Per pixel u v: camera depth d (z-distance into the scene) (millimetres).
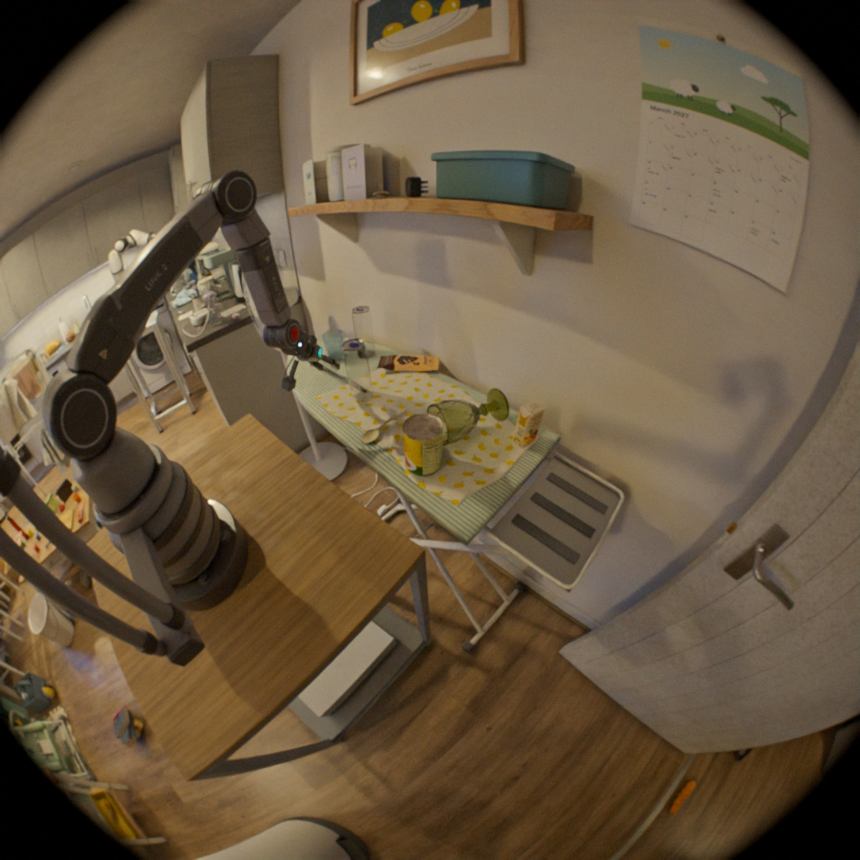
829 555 188
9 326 830
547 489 641
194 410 2148
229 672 301
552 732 774
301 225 1110
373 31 379
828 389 248
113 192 1246
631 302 494
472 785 632
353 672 805
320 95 637
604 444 694
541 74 320
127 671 239
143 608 149
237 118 691
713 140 214
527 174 358
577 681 925
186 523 331
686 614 478
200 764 172
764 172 181
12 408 596
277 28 461
